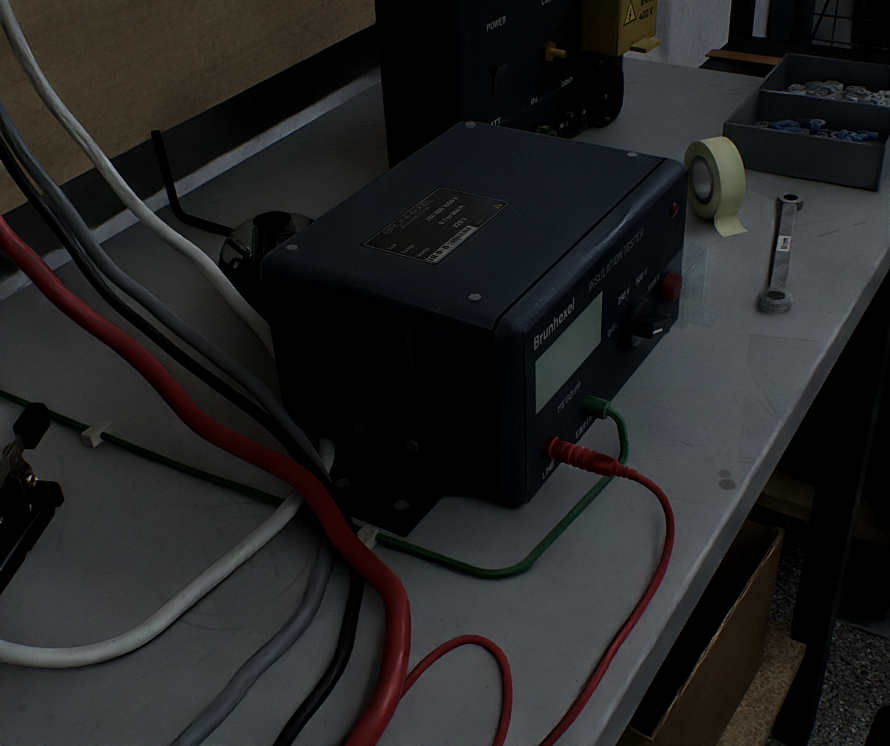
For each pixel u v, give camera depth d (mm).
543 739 444
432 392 535
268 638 495
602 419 613
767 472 599
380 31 793
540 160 628
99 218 891
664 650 503
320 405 583
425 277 526
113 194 896
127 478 591
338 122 983
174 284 760
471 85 785
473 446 536
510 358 495
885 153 805
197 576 529
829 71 959
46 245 852
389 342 532
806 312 692
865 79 948
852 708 1410
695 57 1966
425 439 547
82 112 754
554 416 545
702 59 2000
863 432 1087
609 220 564
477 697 463
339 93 1116
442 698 463
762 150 849
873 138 870
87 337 709
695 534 535
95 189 879
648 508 552
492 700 461
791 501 1496
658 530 539
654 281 620
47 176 619
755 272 735
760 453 583
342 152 929
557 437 547
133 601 517
